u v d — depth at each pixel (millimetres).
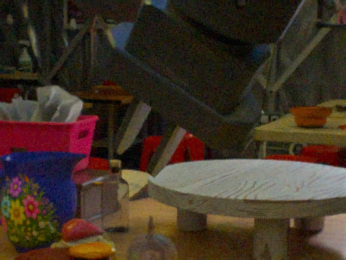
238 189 830
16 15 6043
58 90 1061
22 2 6006
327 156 3951
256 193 807
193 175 924
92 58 5336
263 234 809
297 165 1017
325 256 845
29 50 6027
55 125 997
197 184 860
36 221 823
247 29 391
